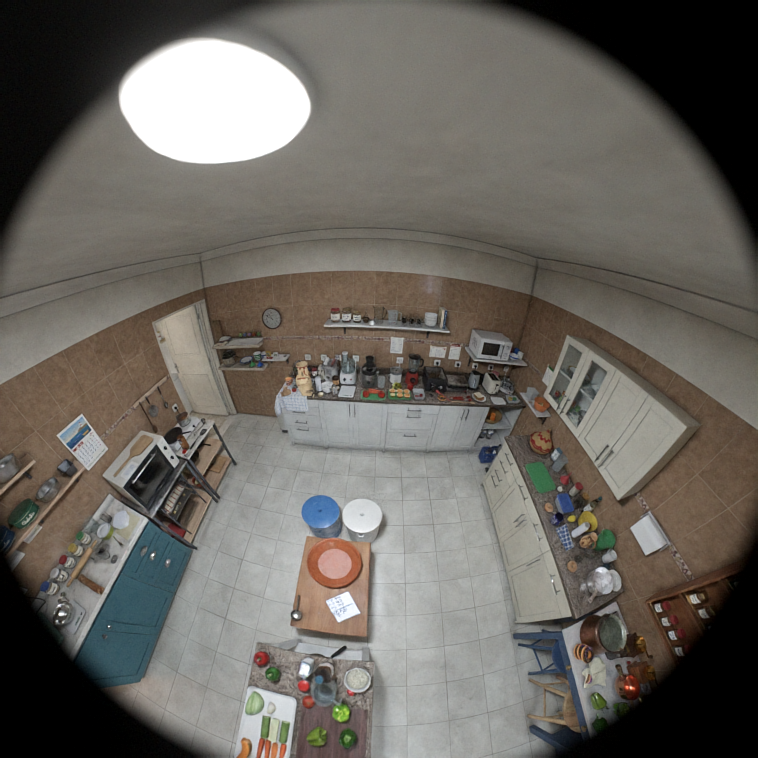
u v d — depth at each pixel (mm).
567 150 179
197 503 1825
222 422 3250
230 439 2960
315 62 90
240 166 345
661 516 548
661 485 611
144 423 1498
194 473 1741
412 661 925
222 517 1915
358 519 1740
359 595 1181
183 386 3034
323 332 2687
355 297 2440
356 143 327
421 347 2767
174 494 1524
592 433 1122
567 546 997
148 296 1396
